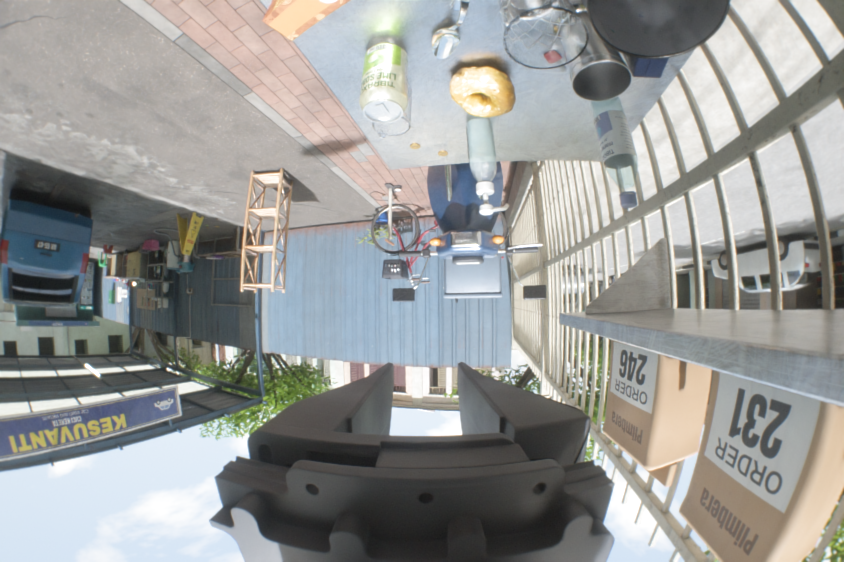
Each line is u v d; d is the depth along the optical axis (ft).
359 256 14.716
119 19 1.692
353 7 0.881
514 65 1.235
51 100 2.087
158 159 6.204
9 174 2.835
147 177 7.086
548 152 2.157
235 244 14.934
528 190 7.860
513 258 12.769
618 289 1.719
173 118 4.679
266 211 8.271
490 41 1.085
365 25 0.992
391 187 10.305
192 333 17.075
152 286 18.773
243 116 5.341
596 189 3.141
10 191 3.436
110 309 21.100
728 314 0.810
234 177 8.459
